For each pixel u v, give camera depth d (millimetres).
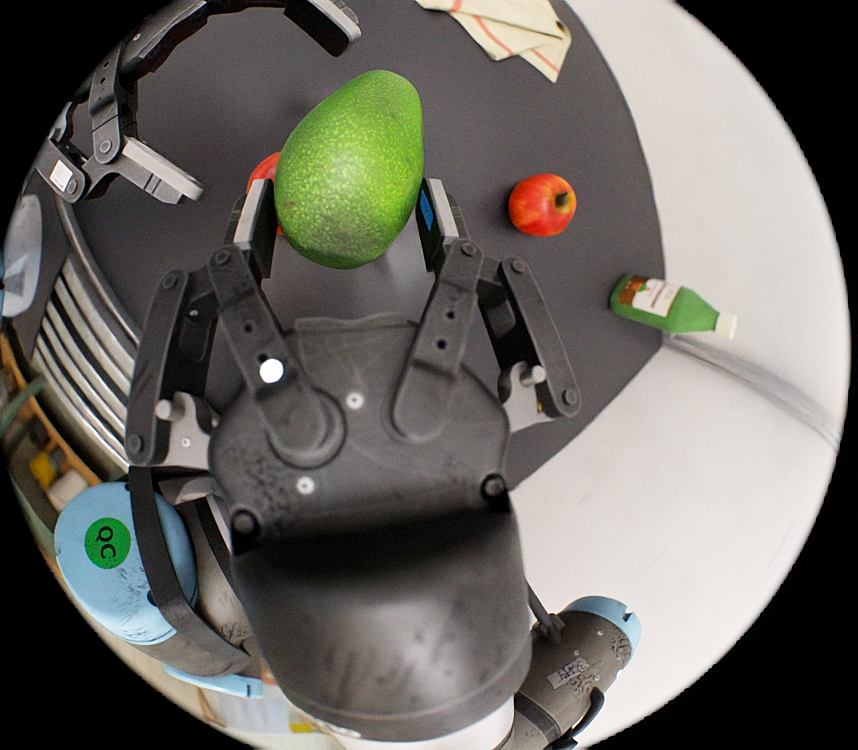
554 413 74
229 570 80
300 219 80
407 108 81
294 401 51
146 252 158
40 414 428
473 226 250
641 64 160
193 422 55
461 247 85
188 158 144
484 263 91
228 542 89
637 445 366
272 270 208
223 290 62
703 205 238
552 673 54
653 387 422
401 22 143
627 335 401
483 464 63
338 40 61
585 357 377
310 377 61
